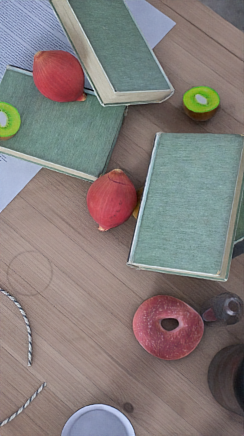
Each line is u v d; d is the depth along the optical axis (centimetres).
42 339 78.6
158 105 88.1
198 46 91.0
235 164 72.9
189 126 87.3
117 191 76.9
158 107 88.0
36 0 92.5
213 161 74.5
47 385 77.0
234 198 73.9
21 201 83.7
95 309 79.8
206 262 70.3
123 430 73.6
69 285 80.6
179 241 72.9
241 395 61.1
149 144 86.4
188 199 74.3
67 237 82.4
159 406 76.5
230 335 79.2
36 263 81.3
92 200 78.0
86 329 79.0
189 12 92.6
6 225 82.7
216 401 76.8
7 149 84.5
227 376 65.1
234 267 81.7
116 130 83.2
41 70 78.3
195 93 85.5
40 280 80.7
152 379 77.4
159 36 91.2
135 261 74.8
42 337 78.6
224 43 91.2
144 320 76.8
